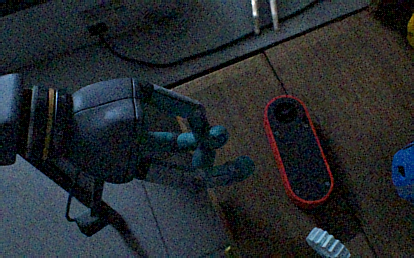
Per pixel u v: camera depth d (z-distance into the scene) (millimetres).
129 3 678
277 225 436
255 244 430
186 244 1325
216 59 706
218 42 718
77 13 660
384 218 431
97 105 349
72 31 689
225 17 737
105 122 341
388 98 482
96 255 1332
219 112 490
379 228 428
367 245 422
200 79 508
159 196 1391
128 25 721
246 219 441
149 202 1387
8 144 330
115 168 348
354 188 445
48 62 727
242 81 503
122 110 345
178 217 1360
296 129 453
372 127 470
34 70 722
